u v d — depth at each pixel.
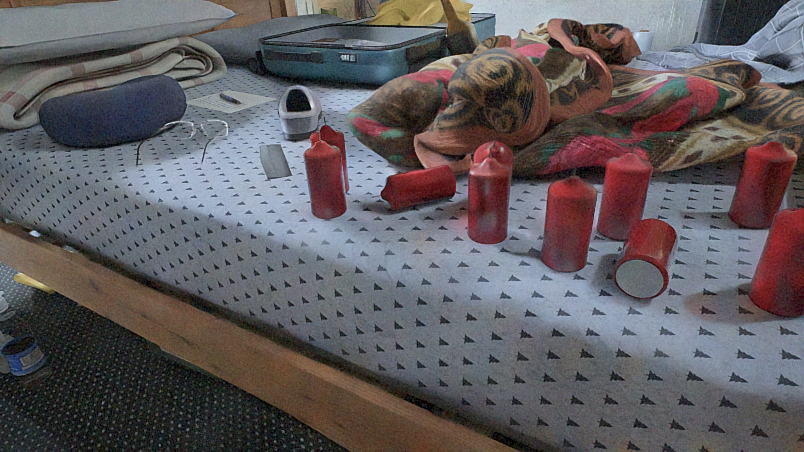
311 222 0.667
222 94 1.311
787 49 1.174
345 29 1.710
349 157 0.884
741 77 1.006
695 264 0.543
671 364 0.436
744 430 0.416
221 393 1.037
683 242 0.584
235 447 0.919
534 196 0.711
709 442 0.437
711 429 0.432
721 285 0.507
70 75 1.175
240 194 0.759
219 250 0.729
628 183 0.556
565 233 0.513
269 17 2.299
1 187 1.076
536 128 0.750
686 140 0.705
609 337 0.462
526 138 0.757
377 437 0.642
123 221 0.849
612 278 0.524
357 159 0.874
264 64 1.472
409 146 0.828
